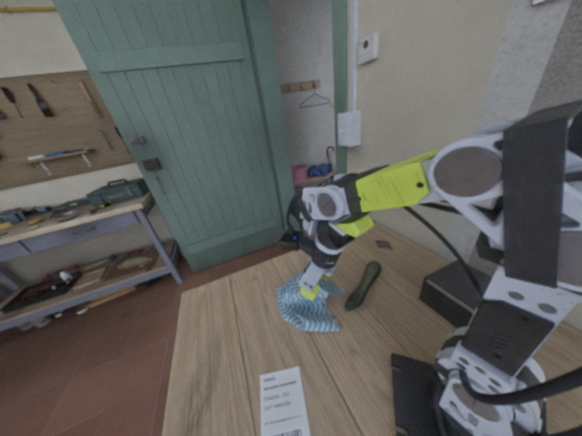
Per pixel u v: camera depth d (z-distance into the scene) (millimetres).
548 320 136
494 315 160
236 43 1328
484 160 122
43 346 1467
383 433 275
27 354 1426
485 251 150
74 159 1639
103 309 1710
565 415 262
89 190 1773
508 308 150
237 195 1781
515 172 113
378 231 702
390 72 534
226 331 451
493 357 174
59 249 1869
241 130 1574
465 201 140
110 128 1644
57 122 1515
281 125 1691
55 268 1920
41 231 1260
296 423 297
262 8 1329
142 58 1191
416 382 309
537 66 307
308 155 2438
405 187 177
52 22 1326
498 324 160
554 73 294
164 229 2156
